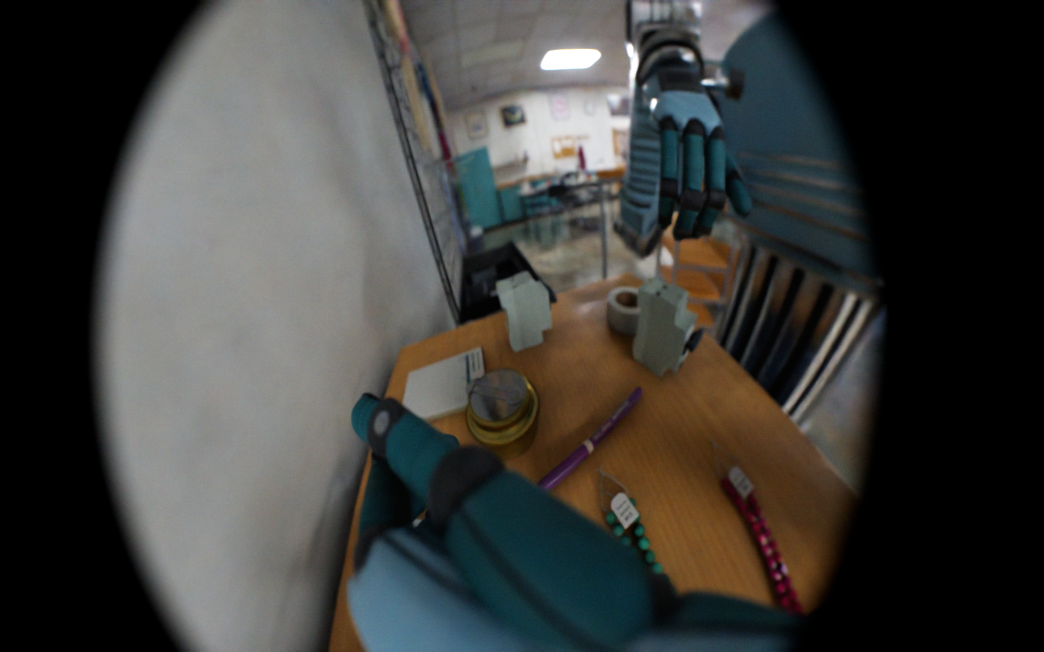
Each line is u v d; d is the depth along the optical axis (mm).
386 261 471
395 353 439
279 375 156
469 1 1207
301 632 80
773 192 106
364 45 394
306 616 91
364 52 396
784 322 145
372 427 54
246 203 121
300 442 164
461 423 241
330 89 254
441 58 2114
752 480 84
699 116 68
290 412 161
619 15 1381
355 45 338
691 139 76
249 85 95
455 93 3443
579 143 4755
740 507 77
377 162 474
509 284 273
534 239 3783
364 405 62
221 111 74
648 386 194
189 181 60
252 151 120
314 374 208
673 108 78
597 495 144
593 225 3656
